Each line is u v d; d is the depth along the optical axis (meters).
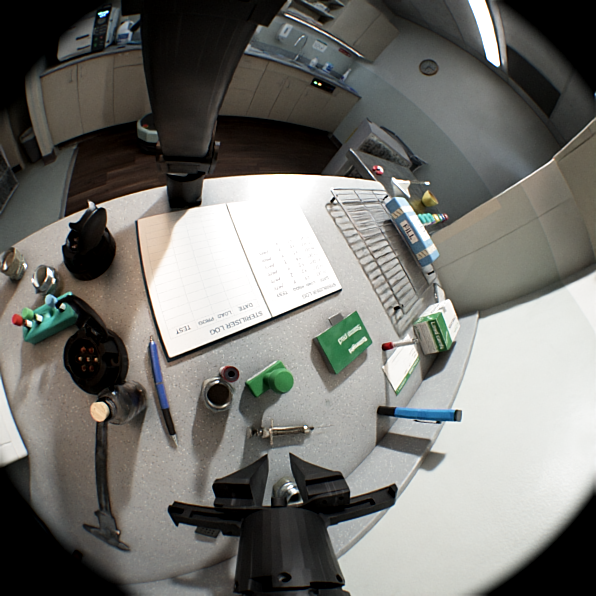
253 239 0.309
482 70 0.691
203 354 0.226
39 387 0.086
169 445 0.163
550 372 0.155
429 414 0.227
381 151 1.336
